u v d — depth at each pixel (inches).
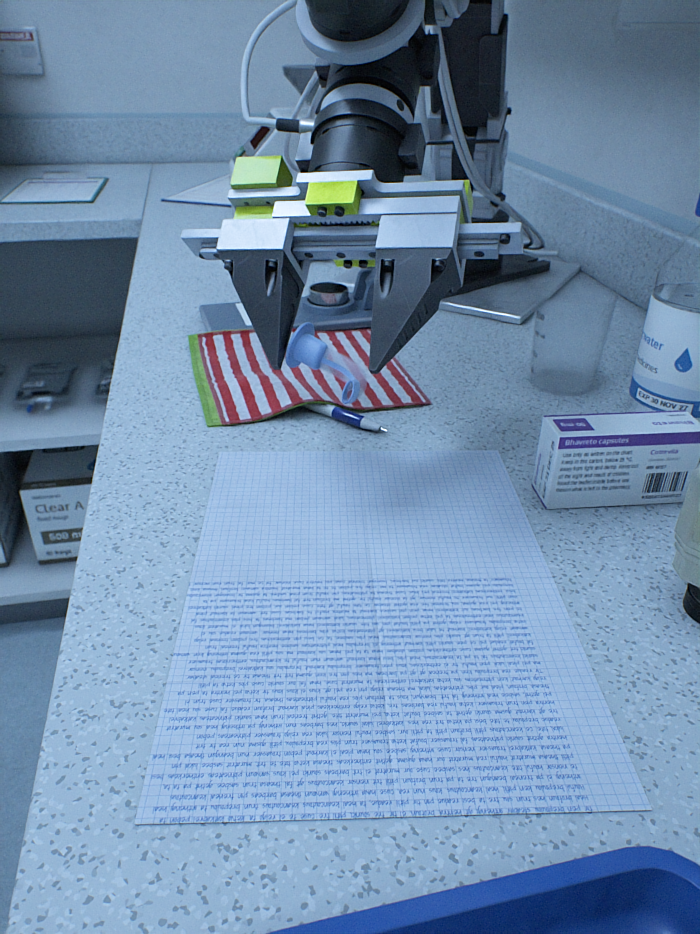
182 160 65.81
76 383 62.36
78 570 16.66
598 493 18.98
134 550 17.33
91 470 63.02
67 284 69.52
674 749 12.77
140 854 10.99
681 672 14.32
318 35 15.76
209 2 61.02
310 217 16.19
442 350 28.45
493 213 33.21
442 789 11.99
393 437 22.33
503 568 16.94
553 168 42.35
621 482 18.88
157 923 10.15
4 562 63.58
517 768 12.35
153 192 54.07
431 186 15.54
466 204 15.91
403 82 16.85
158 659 14.37
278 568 16.80
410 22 15.37
